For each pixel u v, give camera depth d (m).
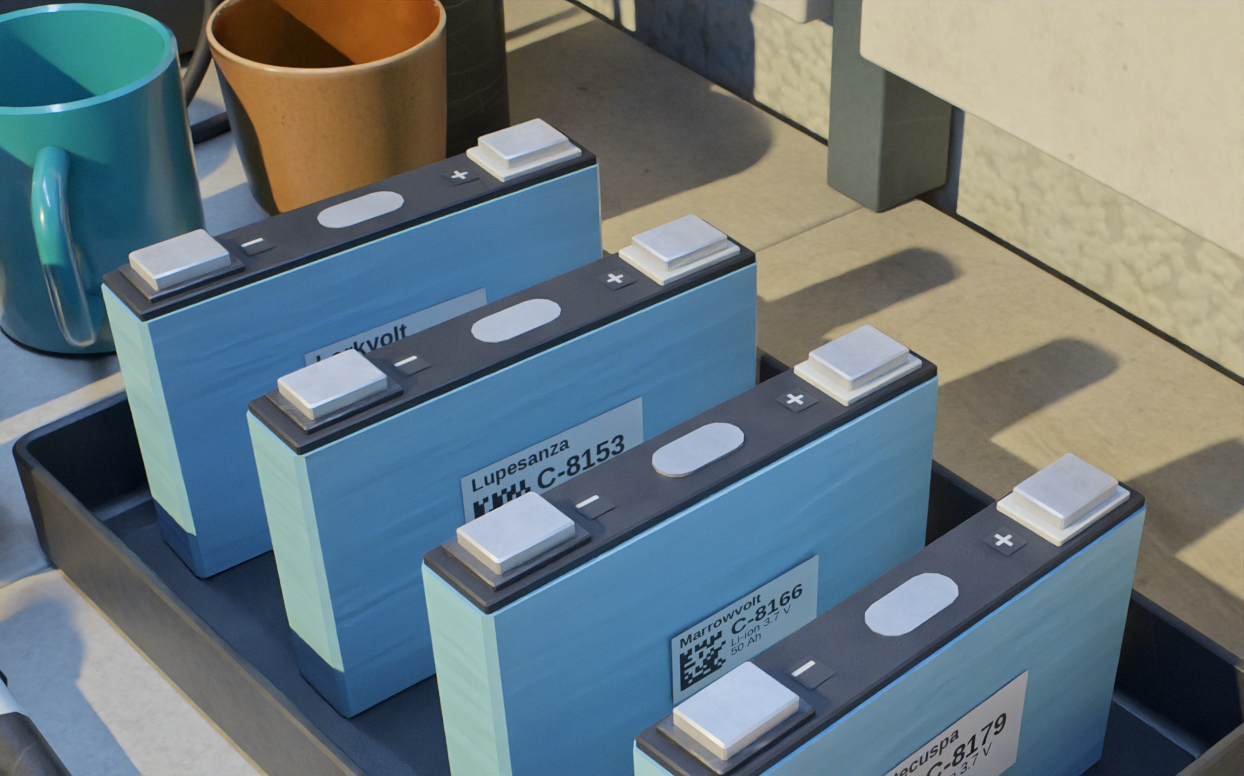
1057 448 0.649
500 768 0.461
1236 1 0.564
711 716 0.398
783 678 0.417
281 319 0.527
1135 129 0.615
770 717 0.400
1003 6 0.630
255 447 0.479
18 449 0.540
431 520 0.505
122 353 0.520
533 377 0.504
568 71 0.816
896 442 0.508
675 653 0.478
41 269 0.613
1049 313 0.709
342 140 0.629
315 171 0.636
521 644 0.440
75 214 0.602
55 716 0.522
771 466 0.475
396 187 0.551
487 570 0.431
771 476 0.476
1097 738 0.528
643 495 0.458
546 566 0.437
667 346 0.534
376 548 0.496
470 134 0.735
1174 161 0.610
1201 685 0.532
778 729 0.403
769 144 0.783
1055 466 0.470
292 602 0.511
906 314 0.700
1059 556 0.456
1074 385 0.677
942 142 0.754
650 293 0.521
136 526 0.573
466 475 0.505
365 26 0.675
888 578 0.444
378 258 0.538
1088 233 0.736
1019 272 0.728
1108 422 0.663
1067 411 0.665
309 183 0.640
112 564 0.519
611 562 0.448
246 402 0.534
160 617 0.510
